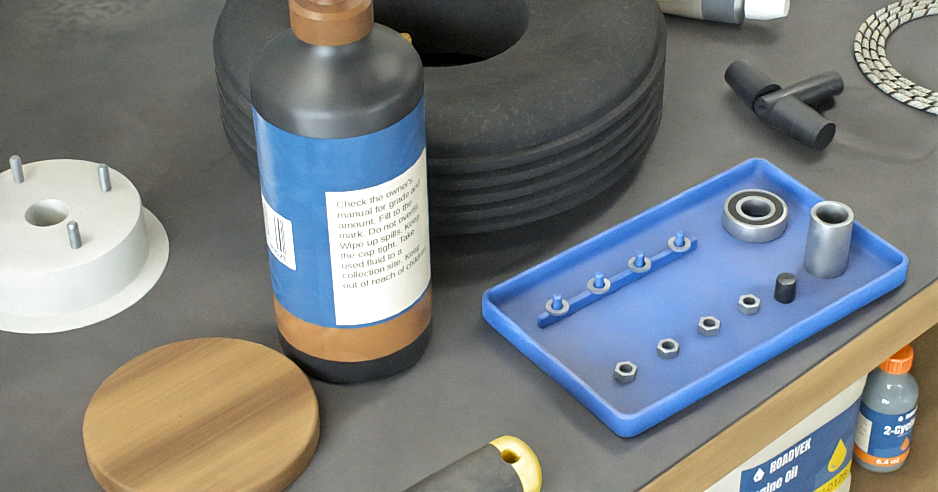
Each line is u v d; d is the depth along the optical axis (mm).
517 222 1034
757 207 1058
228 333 995
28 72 1183
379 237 904
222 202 1081
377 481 913
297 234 904
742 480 1616
